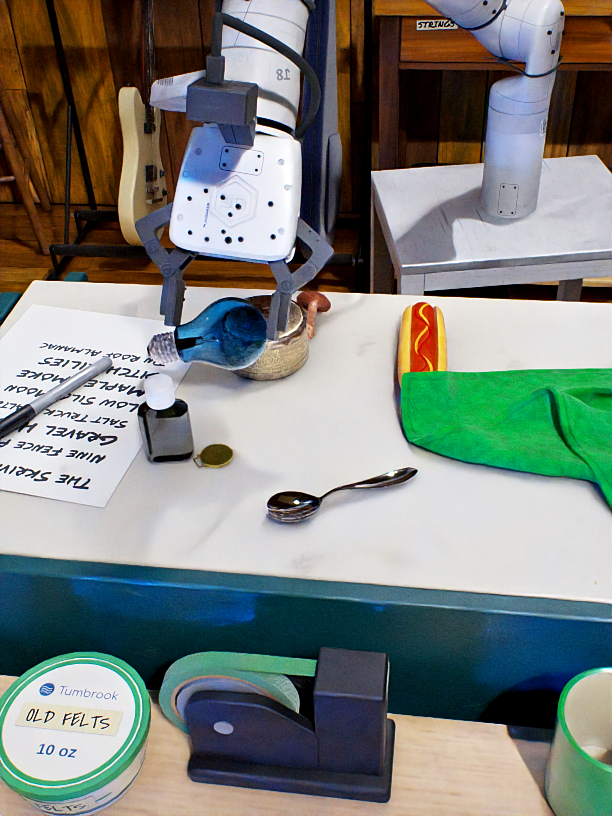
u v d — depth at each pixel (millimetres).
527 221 1486
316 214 2404
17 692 685
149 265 2834
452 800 661
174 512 778
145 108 2590
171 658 774
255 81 717
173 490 799
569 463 782
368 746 636
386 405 879
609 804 596
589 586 700
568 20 2003
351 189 3000
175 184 3076
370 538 746
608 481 766
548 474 787
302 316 922
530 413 840
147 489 801
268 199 732
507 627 690
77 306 1039
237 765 671
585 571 711
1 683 752
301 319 917
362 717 615
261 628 732
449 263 1396
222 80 629
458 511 766
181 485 803
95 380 925
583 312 991
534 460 790
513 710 755
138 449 842
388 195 1578
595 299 2590
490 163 1464
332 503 779
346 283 2708
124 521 772
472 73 2716
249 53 718
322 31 2360
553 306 1002
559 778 621
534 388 885
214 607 723
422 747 694
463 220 1497
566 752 598
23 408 870
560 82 2697
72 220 3088
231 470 816
